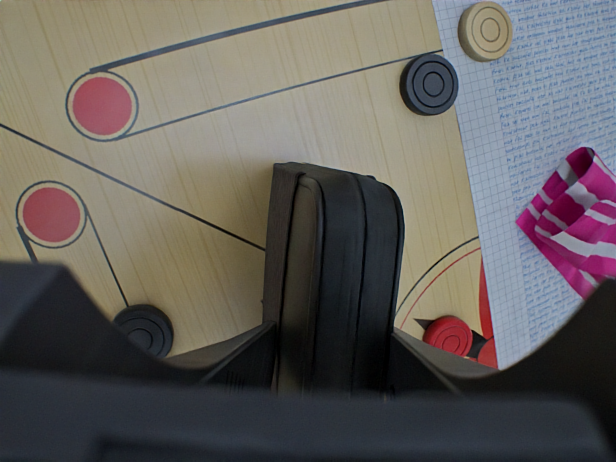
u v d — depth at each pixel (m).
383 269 0.116
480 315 0.249
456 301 0.242
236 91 0.187
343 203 0.112
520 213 0.241
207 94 0.184
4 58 0.160
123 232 0.187
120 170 0.181
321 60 0.194
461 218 0.231
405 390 0.102
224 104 0.187
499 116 0.224
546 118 0.233
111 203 0.183
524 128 0.230
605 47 0.234
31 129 0.168
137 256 0.191
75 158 0.175
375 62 0.201
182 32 0.176
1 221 0.172
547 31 0.222
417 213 0.224
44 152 0.171
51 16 0.161
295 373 0.125
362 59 0.199
